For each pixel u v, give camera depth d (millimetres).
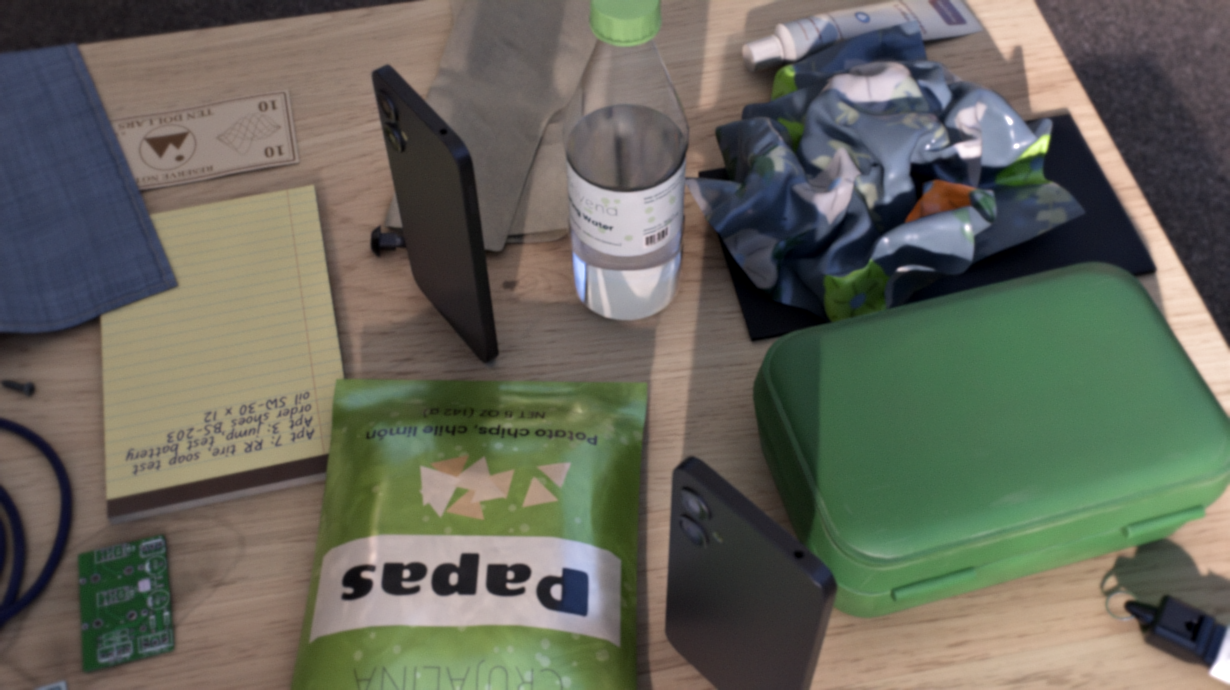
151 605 665
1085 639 654
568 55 883
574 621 609
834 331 671
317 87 879
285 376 738
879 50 863
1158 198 1969
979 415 641
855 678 643
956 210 713
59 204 818
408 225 732
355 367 750
